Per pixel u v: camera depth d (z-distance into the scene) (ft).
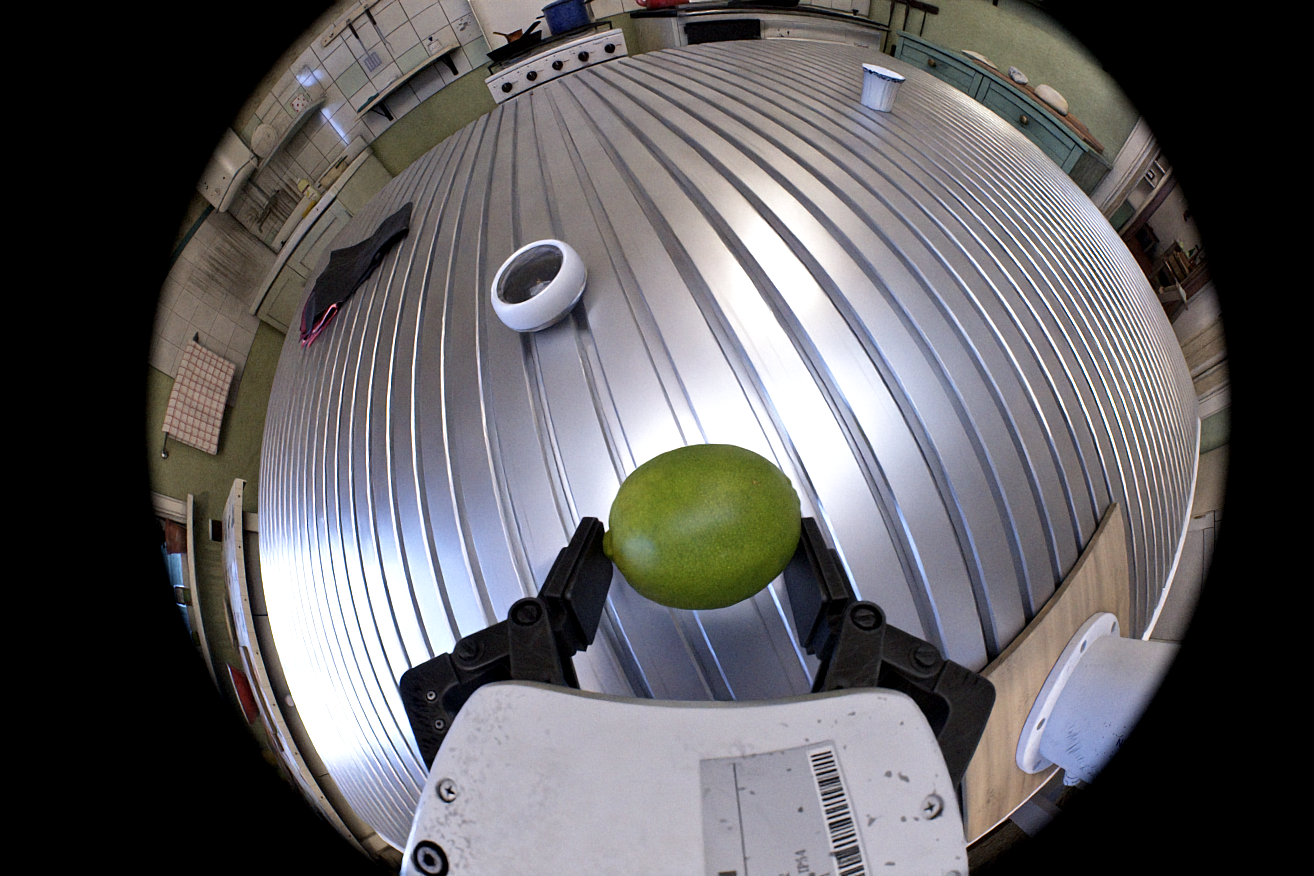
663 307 0.555
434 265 0.731
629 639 0.397
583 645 0.276
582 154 0.802
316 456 0.612
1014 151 0.742
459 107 2.664
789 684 0.352
